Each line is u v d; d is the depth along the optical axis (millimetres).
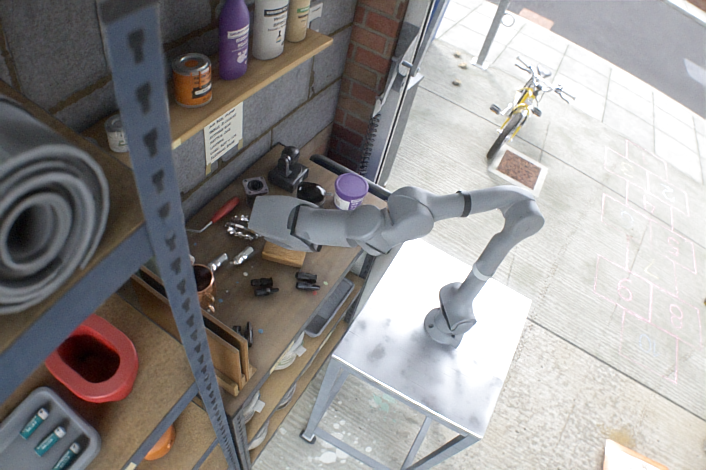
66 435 514
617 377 2218
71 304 295
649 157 3758
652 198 3348
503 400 2028
